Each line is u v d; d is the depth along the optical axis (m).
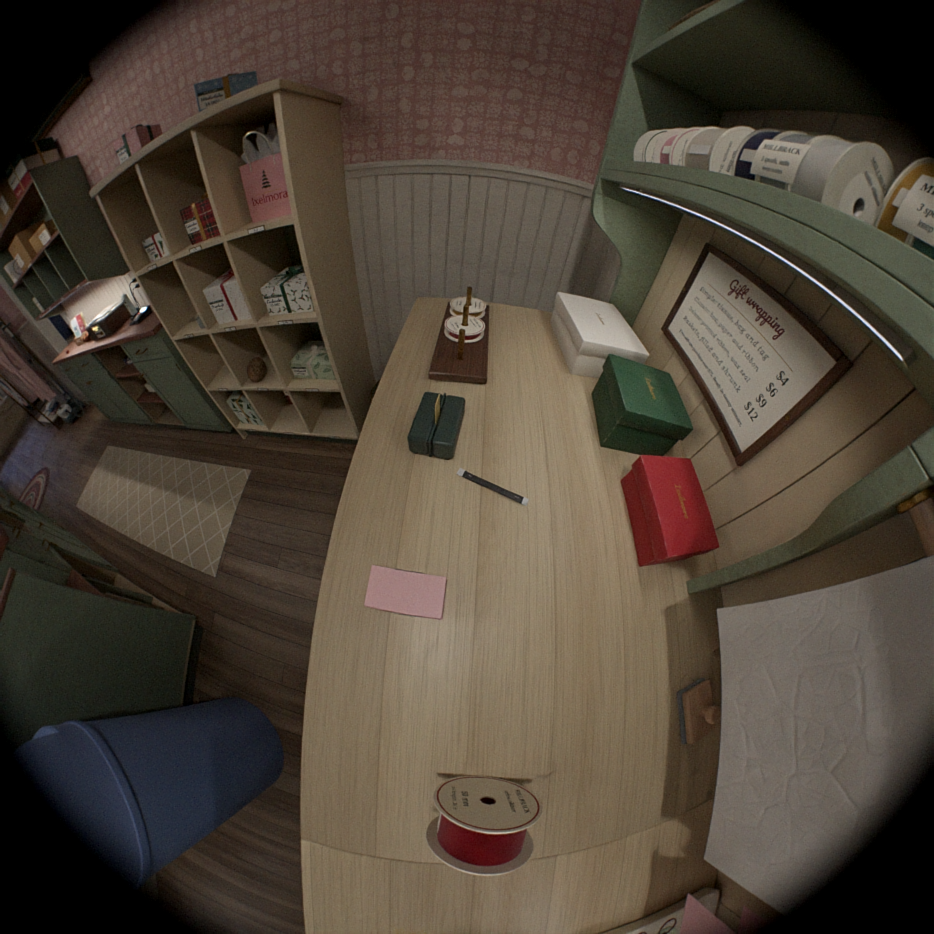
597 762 0.202
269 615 0.940
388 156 0.571
